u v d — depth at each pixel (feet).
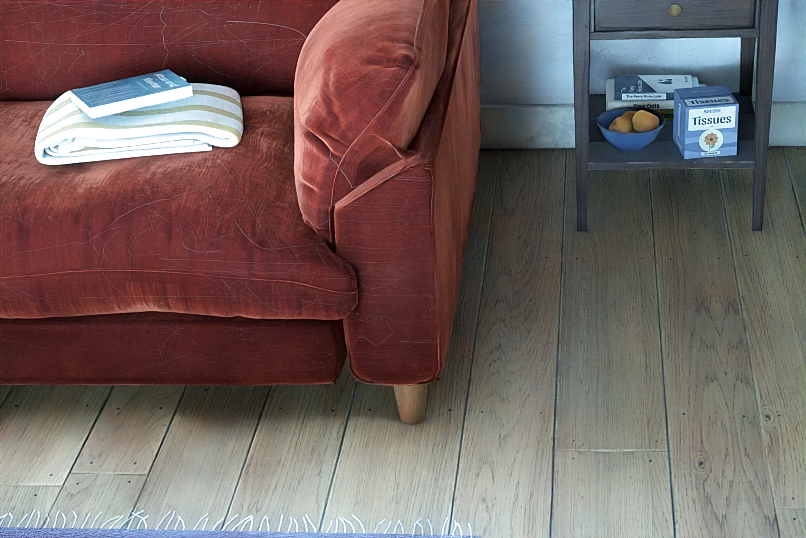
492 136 12.845
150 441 9.328
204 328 9.074
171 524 8.585
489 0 12.360
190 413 9.579
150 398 9.758
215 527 8.538
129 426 9.487
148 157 9.409
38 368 9.316
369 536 8.364
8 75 10.687
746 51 11.971
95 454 9.237
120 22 10.483
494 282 10.851
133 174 9.073
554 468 8.849
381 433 9.262
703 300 10.460
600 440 9.067
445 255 9.102
